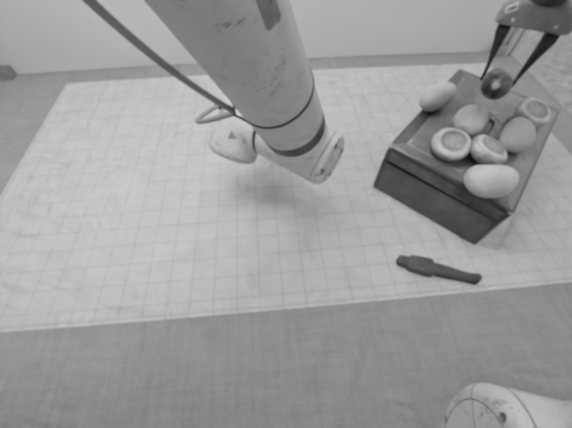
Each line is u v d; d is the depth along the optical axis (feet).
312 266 1.932
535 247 2.009
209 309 1.772
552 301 1.797
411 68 3.313
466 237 2.014
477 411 0.796
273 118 1.045
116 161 2.480
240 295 1.821
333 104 2.926
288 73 0.880
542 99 2.995
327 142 1.471
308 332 1.699
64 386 1.539
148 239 2.048
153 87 3.100
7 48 3.042
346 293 1.828
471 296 1.818
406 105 2.919
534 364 1.597
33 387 1.534
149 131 2.697
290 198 2.253
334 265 1.936
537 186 2.322
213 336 1.687
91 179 2.365
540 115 2.000
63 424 1.444
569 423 0.620
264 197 2.258
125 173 2.401
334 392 1.528
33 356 1.621
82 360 1.611
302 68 0.939
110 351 1.639
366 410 1.482
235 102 0.977
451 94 2.014
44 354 1.627
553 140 2.633
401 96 3.005
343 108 2.889
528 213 2.173
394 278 1.884
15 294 1.820
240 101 0.948
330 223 2.123
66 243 2.029
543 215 2.162
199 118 1.482
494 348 1.646
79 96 3.016
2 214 2.169
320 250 1.999
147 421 1.454
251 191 2.292
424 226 2.108
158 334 1.692
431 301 1.801
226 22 0.636
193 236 2.062
